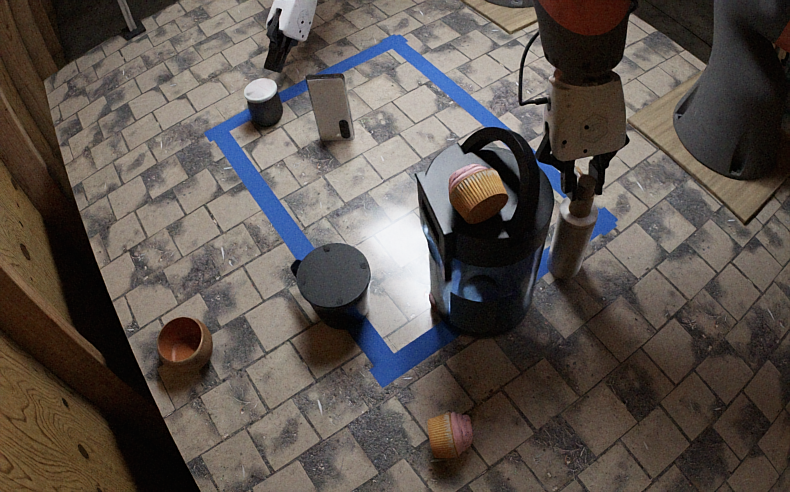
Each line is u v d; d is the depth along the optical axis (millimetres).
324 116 1060
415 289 924
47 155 1787
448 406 816
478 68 1198
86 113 1247
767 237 918
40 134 1802
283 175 1076
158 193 1081
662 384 801
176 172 1106
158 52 1343
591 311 877
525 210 638
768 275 877
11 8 1851
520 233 657
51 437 786
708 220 949
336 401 833
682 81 1147
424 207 740
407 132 1110
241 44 1318
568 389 813
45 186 1345
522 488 742
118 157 1149
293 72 1239
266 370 867
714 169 989
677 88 1121
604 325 862
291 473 778
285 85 1217
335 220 1009
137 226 1041
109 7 2997
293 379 856
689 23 2488
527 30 1263
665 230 945
